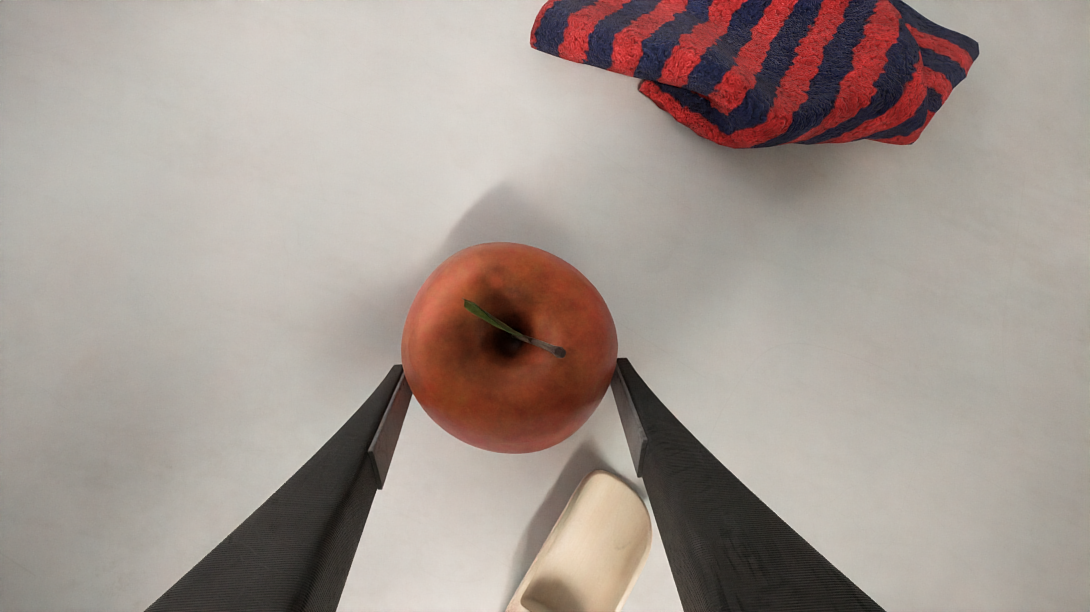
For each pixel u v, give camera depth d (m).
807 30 0.179
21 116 0.153
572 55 0.169
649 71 0.162
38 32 0.161
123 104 0.158
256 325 0.144
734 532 0.073
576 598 0.132
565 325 0.099
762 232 0.173
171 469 0.131
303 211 0.155
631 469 0.146
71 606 0.121
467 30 0.182
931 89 0.187
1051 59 0.215
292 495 0.080
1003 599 0.148
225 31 0.169
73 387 0.134
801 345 0.163
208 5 0.171
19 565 0.122
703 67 0.153
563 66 0.183
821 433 0.156
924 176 0.189
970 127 0.199
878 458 0.156
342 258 0.153
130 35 0.165
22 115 0.153
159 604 0.063
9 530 0.123
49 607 0.120
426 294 0.101
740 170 0.179
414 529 0.134
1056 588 0.151
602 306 0.107
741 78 0.151
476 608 0.131
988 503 0.156
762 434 0.153
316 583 0.068
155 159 0.154
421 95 0.172
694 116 0.173
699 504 0.079
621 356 0.155
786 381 0.159
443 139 0.168
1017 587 0.150
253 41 0.170
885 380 0.163
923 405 0.163
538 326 0.102
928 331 0.170
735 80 0.152
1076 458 0.164
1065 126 0.205
